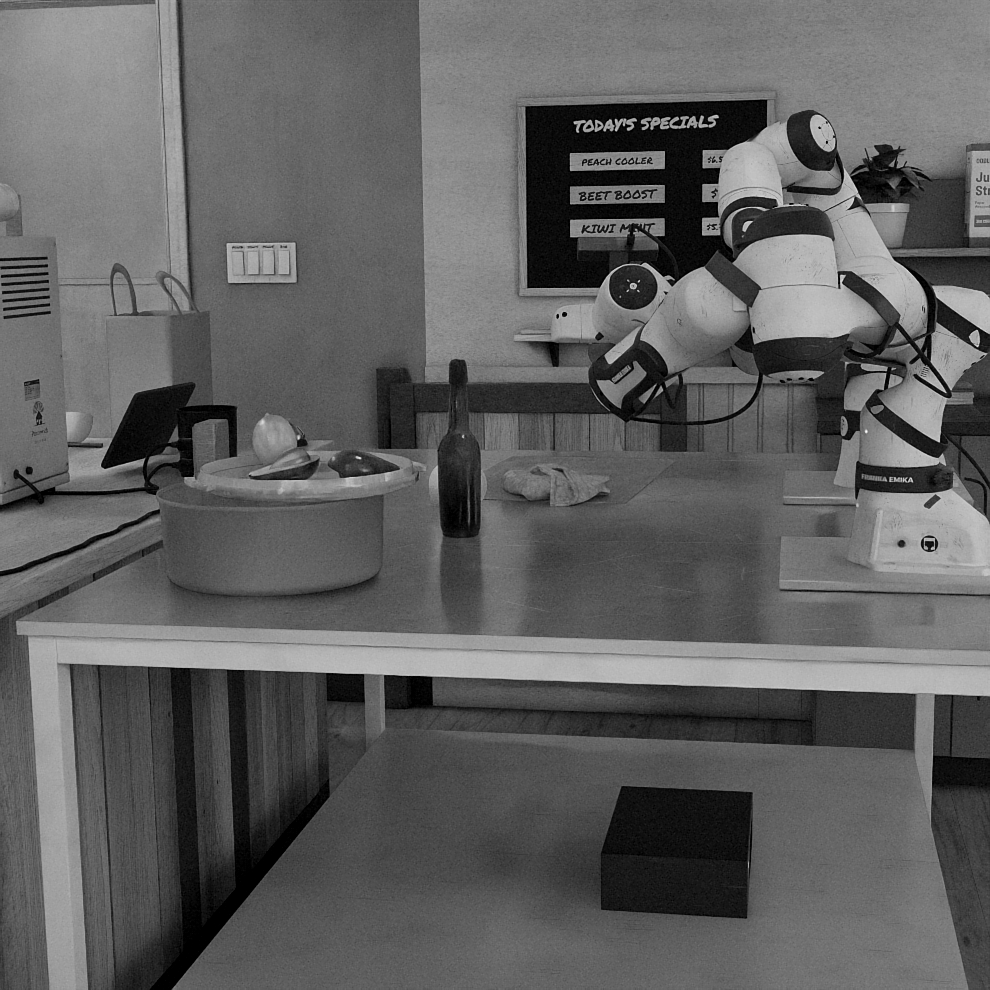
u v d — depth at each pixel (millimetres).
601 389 2354
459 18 4488
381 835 3137
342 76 4572
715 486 3108
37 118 5987
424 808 3281
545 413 4536
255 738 3327
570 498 2936
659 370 2187
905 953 2594
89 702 2544
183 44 4640
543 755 3605
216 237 4713
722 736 4482
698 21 4375
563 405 4514
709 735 4492
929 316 2134
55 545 2497
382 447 4666
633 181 4464
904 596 2156
